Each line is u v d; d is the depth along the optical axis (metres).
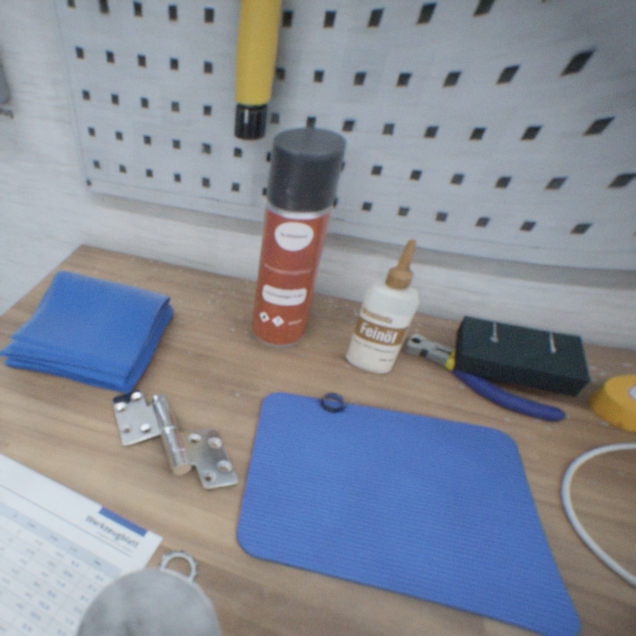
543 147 0.456
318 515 0.410
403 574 0.375
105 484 0.438
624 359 0.546
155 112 0.556
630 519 0.416
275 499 0.420
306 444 0.462
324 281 0.636
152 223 0.677
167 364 0.550
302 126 0.508
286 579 0.376
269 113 0.512
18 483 0.438
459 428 0.475
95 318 0.554
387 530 0.400
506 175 0.475
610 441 0.469
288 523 0.404
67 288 0.575
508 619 0.354
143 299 0.556
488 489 0.427
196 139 0.558
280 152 0.425
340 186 0.533
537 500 0.425
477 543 0.392
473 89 0.445
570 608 0.362
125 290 0.565
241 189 0.577
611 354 0.552
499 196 0.487
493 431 0.472
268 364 0.549
